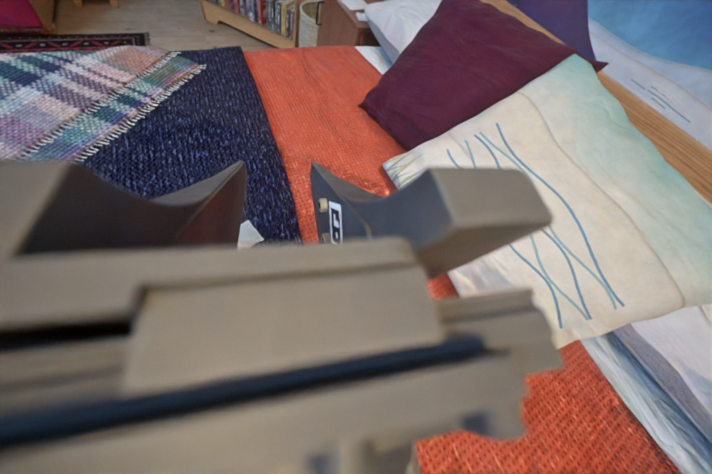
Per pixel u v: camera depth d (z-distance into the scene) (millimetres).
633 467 430
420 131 637
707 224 372
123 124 571
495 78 547
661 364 459
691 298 378
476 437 415
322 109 754
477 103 561
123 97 608
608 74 806
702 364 416
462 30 597
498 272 451
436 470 384
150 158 545
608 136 422
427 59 624
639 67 745
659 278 382
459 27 602
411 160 537
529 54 525
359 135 721
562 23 873
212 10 1857
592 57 827
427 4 861
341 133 712
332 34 1276
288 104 739
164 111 619
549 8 894
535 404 455
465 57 586
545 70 515
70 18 1644
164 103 632
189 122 616
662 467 437
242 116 656
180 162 554
